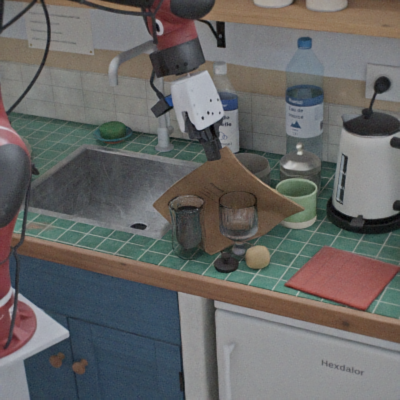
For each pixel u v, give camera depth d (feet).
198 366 6.532
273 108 7.490
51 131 8.330
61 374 7.243
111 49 7.992
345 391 5.964
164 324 6.505
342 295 5.774
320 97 7.011
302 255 6.249
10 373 5.927
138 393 6.972
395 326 5.525
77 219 6.849
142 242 6.514
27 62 8.478
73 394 7.285
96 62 8.126
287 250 6.316
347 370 5.880
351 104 7.199
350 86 7.136
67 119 8.520
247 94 7.542
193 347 6.472
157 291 6.395
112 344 6.830
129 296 6.539
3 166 5.309
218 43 7.473
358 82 7.091
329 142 7.397
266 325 6.026
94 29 7.980
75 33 8.072
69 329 7.000
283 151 7.627
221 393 6.480
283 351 6.051
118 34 7.891
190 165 7.557
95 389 7.139
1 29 5.749
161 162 7.661
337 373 5.928
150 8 5.390
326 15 6.327
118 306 6.633
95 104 8.295
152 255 6.353
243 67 7.486
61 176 7.678
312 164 6.816
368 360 5.770
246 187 6.228
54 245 6.544
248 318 6.084
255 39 7.325
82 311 6.826
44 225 6.806
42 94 8.522
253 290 5.910
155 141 8.018
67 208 7.843
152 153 7.805
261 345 6.114
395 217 6.472
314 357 5.955
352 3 6.541
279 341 6.029
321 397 6.078
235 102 7.383
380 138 6.209
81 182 7.974
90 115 8.377
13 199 5.331
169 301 6.386
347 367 5.868
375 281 5.892
